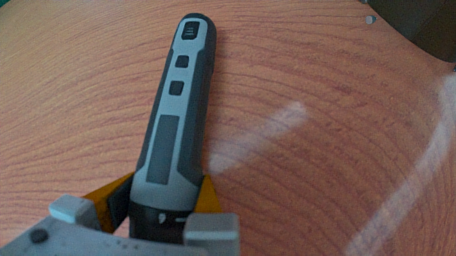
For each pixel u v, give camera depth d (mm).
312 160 109
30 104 143
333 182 100
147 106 138
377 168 100
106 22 203
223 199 100
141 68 159
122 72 158
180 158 82
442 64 144
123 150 119
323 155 110
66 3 246
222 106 135
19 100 146
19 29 226
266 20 187
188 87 102
